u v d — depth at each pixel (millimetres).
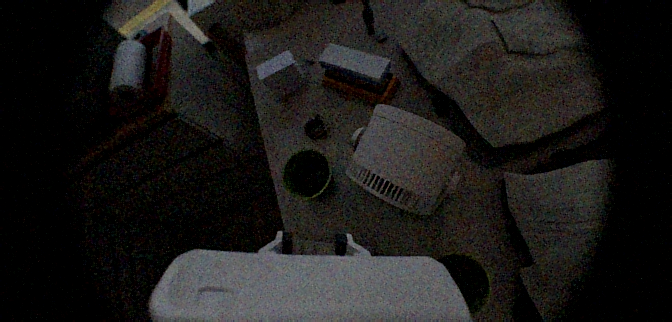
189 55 875
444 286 67
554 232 366
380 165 389
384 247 554
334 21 808
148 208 1174
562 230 353
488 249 499
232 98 1108
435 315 56
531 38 450
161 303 113
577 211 342
